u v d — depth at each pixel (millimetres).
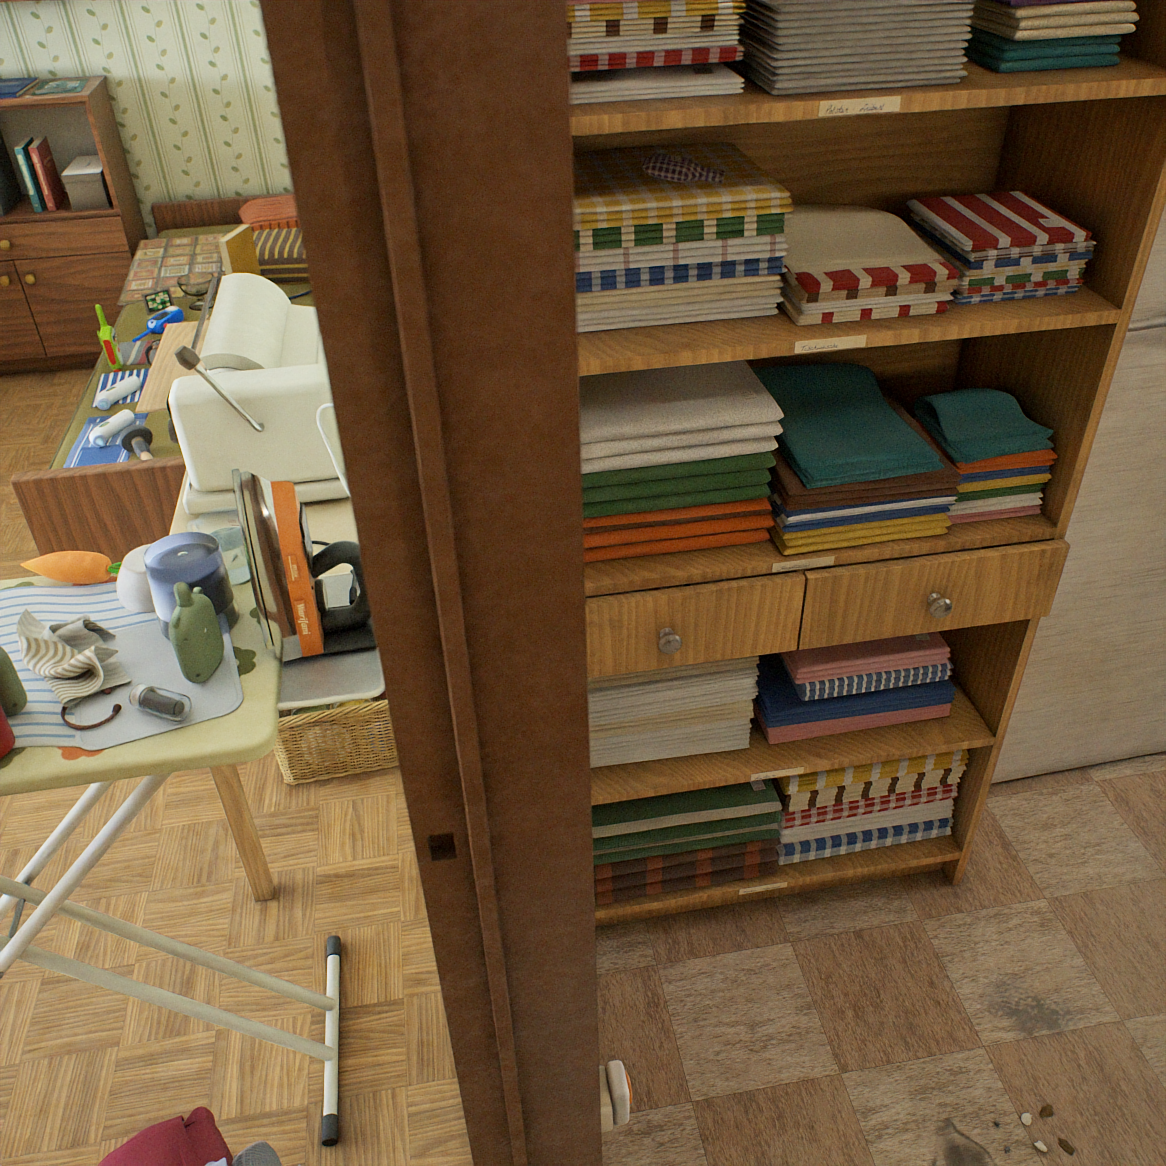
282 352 1885
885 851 1957
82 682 1204
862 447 1466
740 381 1446
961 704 1837
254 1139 1657
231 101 3737
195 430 1713
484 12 488
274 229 3525
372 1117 1681
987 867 2041
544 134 524
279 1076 1738
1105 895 1984
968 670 1838
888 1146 1627
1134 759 2258
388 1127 1667
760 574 1473
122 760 1114
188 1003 1595
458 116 512
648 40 1099
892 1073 1719
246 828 1894
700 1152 1626
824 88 1133
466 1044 991
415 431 594
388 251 545
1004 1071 1718
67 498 2330
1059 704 2096
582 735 777
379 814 2182
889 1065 1730
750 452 1417
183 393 1686
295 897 2022
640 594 1446
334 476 1811
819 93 1133
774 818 1810
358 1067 1748
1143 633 2022
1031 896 1986
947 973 1861
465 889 857
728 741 1744
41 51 3549
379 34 475
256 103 3754
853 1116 1665
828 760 1738
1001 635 1711
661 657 1507
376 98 490
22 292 3703
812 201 1536
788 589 1473
